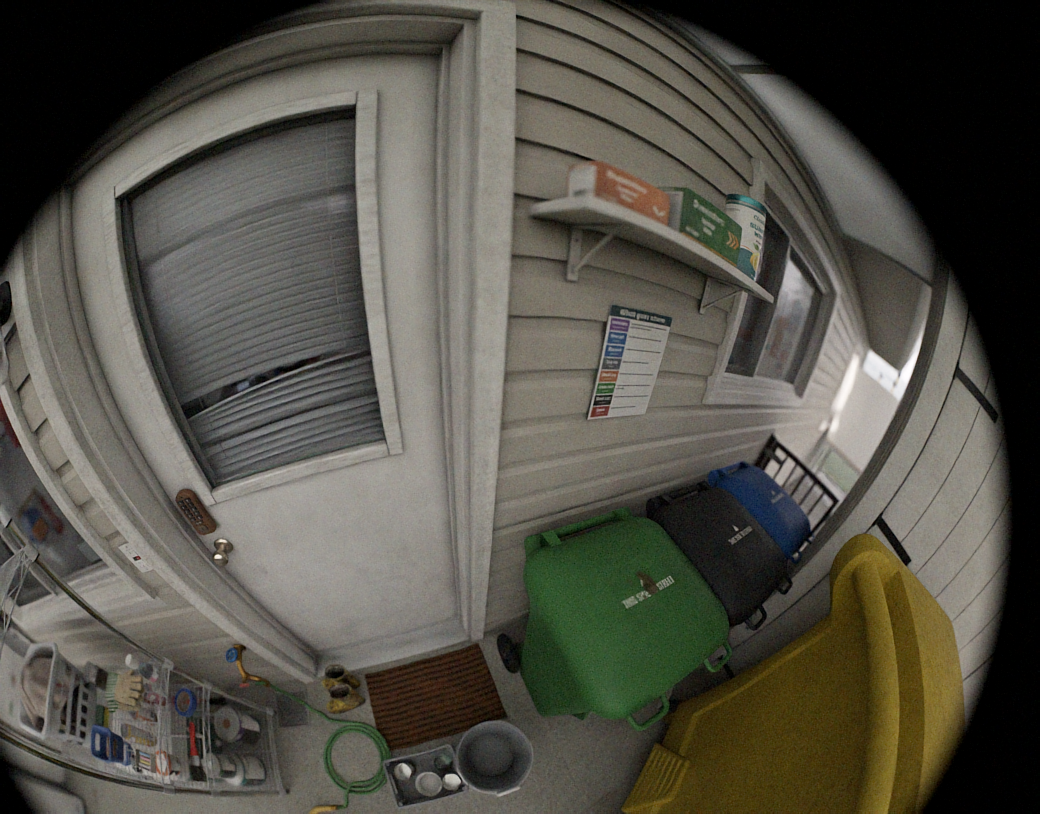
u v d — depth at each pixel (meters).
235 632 0.783
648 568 0.674
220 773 0.586
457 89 0.142
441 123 0.216
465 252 0.375
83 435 0.236
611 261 0.425
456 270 0.410
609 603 0.615
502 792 0.796
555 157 0.259
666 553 0.711
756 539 0.733
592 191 0.238
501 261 0.377
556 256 0.402
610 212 0.239
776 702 0.447
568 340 0.538
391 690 1.258
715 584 0.674
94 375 0.229
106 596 0.453
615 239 0.390
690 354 0.652
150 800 0.451
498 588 1.175
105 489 0.313
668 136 0.189
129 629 0.581
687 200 0.230
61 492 0.230
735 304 0.543
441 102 0.177
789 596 0.729
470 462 0.701
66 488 0.244
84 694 0.288
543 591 0.679
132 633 0.598
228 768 0.638
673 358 0.647
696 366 0.691
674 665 0.520
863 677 0.193
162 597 0.576
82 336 0.160
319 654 1.351
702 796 0.460
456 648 1.432
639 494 1.066
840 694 0.238
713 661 1.151
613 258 0.421
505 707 1.225
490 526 0.839
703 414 0.866
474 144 0.227
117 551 0.415
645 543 0.733
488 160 0.242
